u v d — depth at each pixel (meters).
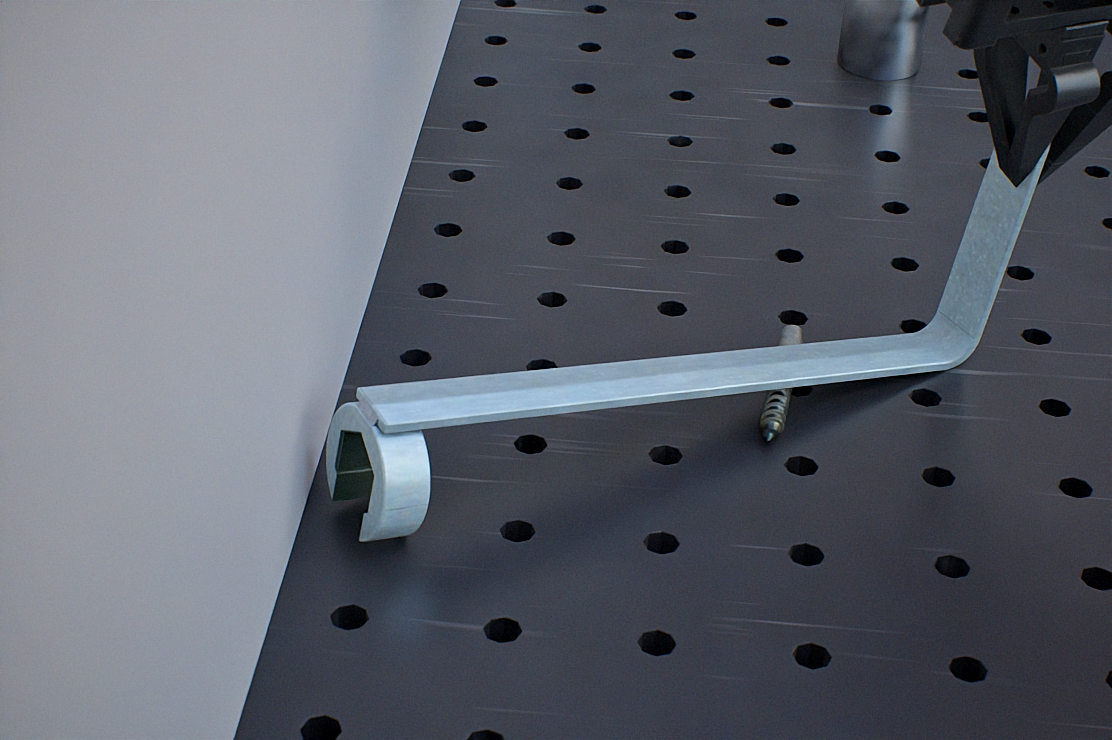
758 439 0.689
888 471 0.676
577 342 0.739
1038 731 0.568
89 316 0.371
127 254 0.395
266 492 0.571
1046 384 0.728
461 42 0.975
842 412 0.706
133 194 0.396
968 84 0.958
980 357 0.742
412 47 0.834
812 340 0.747
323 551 0.625
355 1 0.667
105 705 0.406
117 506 0.403
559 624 0.599
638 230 0.816
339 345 0.692
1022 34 0.646
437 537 0.633
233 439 0.517
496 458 0.672
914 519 0.653
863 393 0.717
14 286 0.325
